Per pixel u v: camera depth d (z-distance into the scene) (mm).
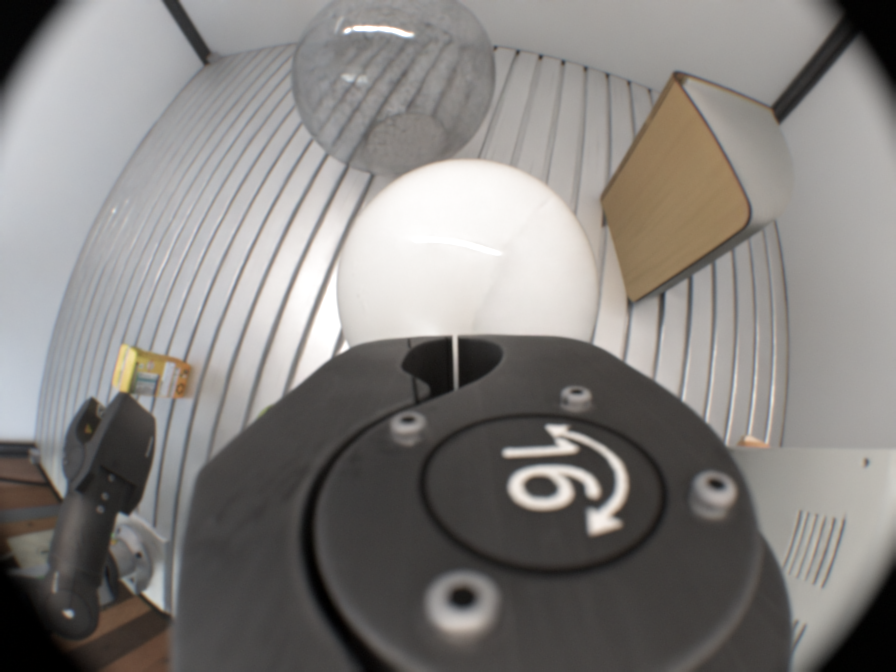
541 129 438
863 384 181
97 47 262
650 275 310
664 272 284
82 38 212
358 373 56
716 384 334
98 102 346
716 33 288
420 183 157
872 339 176
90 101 324
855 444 171
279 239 408
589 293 162
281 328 376
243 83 527
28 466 791
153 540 292
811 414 262
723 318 355
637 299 344
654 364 355
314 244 402
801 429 273
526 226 142
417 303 142
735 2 214
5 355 266
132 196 468
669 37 347
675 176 237
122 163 490
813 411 259
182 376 352
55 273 387
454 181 151
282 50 554
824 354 260
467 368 97
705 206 207
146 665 421
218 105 513
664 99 218
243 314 383
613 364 55
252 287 392
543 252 143
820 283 281
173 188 456
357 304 161
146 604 717
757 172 173
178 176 463
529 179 164
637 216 318
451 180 152
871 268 181
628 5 325
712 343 353
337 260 408
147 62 414
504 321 140
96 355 381
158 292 401
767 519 148
